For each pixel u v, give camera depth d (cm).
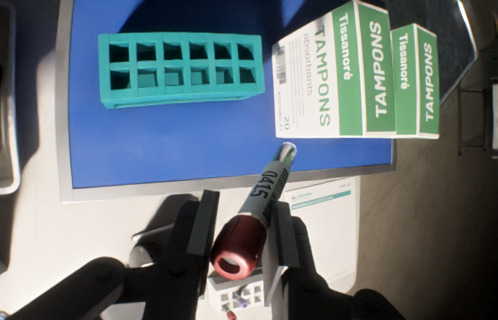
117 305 6.1
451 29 85.6
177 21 28.5
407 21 72.9
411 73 25.7
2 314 37.7
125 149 27.8
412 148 197.6
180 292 6.3
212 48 24.9
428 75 25.9
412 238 210.5
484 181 274.4
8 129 36.7
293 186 63.2
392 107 23.5
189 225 9.3
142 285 6.8
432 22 79.3
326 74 25.4
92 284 5.8
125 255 48.3
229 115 32.6
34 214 40.3
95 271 6.0
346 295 7.8
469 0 236.9
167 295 6.2
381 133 23.2
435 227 226.9
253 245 9.1
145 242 49.2
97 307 5.5
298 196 63.8
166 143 29.7
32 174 39.7
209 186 32.3
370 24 21.5
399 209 197.2
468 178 250.9
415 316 233.7
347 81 23.1
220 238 9.2
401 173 193.8
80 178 25.9
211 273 56.5
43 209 41.0
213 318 57.7
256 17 32.7
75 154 25.5
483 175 271.2
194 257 7.7
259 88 27.4
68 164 25.1
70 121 24.9
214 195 10.4
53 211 41.9
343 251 72.4
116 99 21.7
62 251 43.0
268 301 8.8
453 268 259.0
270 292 8.6
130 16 26.2
